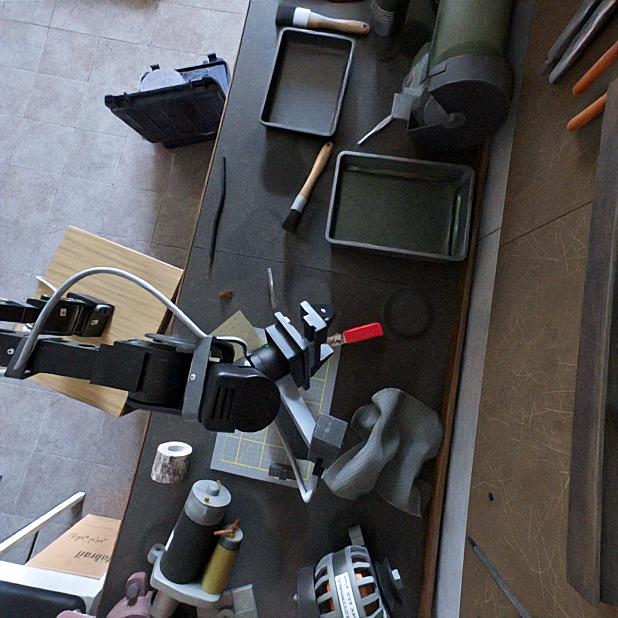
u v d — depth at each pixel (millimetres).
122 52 1733
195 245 669
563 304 329
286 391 355
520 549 330
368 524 582
